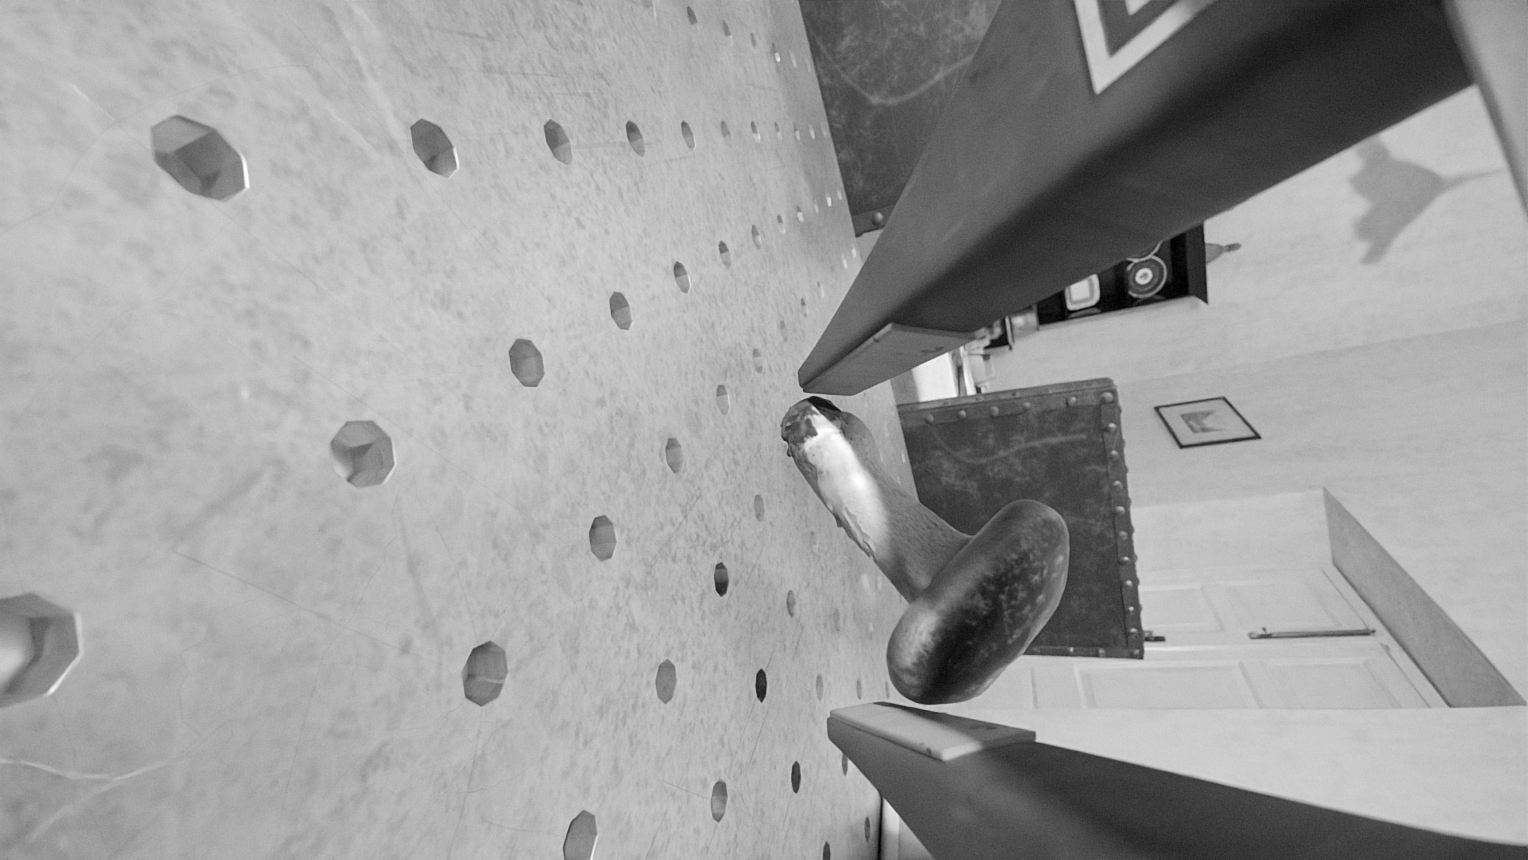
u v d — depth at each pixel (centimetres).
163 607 8.5
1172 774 7.0
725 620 23.4
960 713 72.4
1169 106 5.4
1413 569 229.0
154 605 8.5
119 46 9.0
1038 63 6.6
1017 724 221.1
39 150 8.1
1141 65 5.6
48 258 8.0
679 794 19.0
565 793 14.8
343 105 12.2
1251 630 264.2
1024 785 7.0
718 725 21.8
